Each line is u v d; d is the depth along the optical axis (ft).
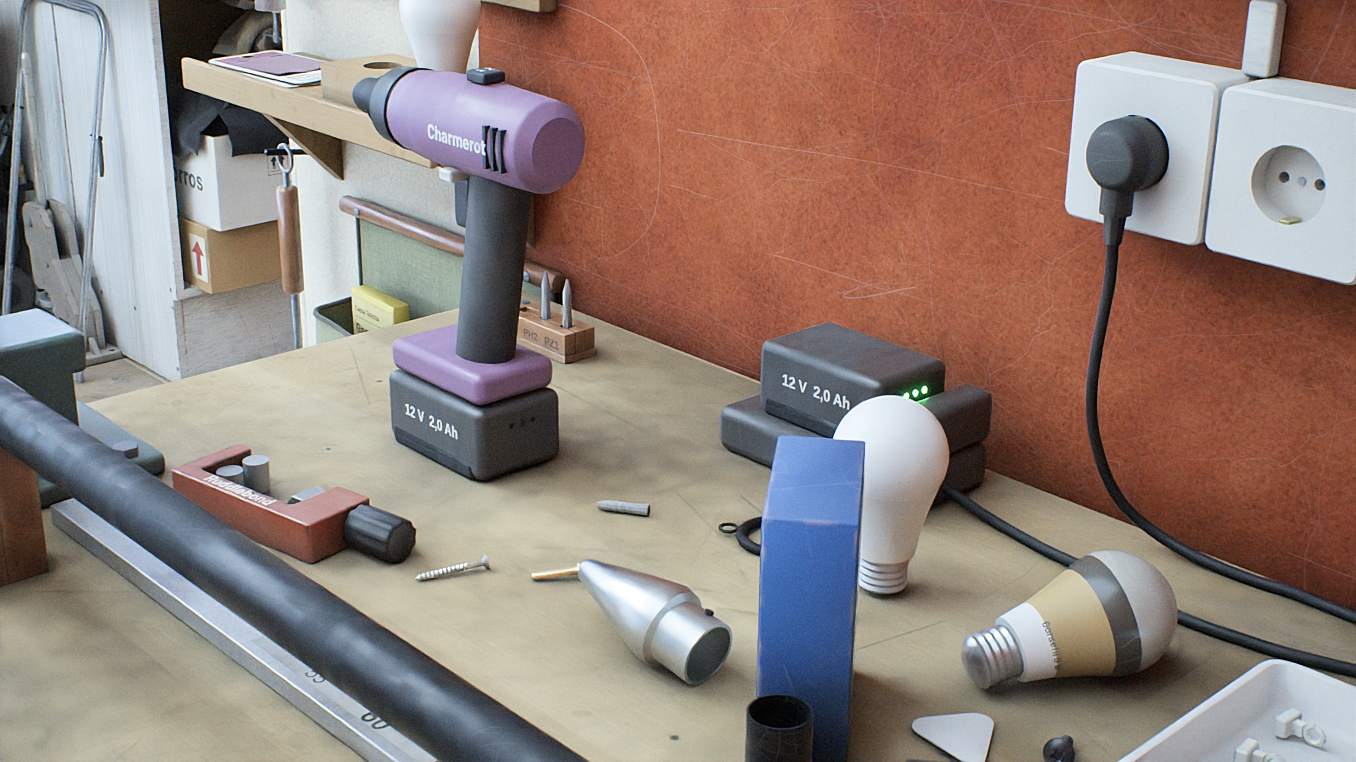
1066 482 3.478
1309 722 2.668
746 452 3.580
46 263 12.253
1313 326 3.006
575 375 4.030
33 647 2.863
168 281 11.612
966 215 3.509
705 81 3.975
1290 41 2.917
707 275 4.122
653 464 3.569
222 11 12.768
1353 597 3.069
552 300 4.549
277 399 3.875
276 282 12.121
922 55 3.497
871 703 2.730
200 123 11.178
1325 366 3.006
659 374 4.041
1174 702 2.742
